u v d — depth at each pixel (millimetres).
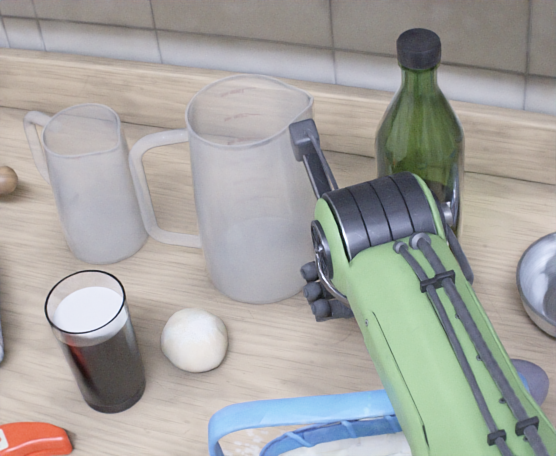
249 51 1135
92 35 1185
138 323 1024
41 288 1066
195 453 916
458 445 533
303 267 856
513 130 1069
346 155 1164
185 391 963
